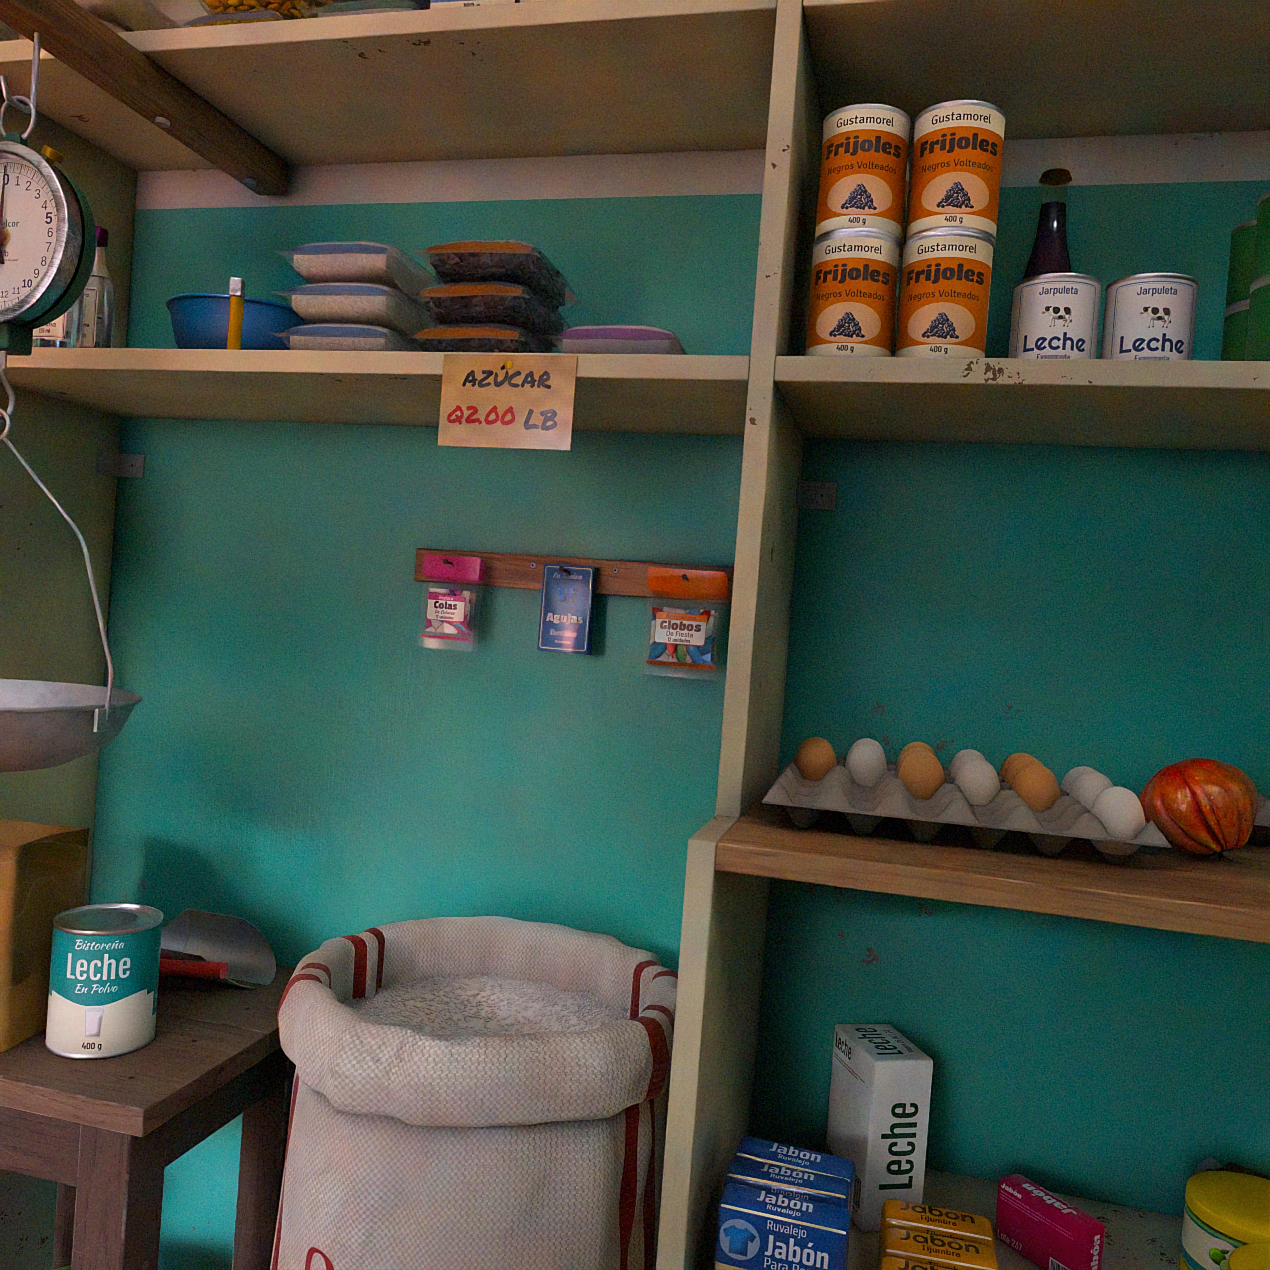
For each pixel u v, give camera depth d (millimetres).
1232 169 1114
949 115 930
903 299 958
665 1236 850
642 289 1269
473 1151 913
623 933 1274
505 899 1312
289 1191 999
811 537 1220
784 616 1165
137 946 1088
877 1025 1137
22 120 1256
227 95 1197
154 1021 1126
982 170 929
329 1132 945
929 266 934
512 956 1245
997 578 1170
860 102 1107
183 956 1282
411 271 1152
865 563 1205
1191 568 1122
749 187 1239
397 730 1349
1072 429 1063
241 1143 1294
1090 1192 1147
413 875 1341
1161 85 1030
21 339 997
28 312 976
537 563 1285
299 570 1383
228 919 1356
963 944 1179
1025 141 1164
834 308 953
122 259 1426
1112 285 994
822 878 820
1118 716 1138
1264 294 880
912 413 1044
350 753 1365
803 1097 1223
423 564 1322
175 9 1429
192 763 1421
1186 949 1123
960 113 927
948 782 1013
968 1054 1178
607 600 1280
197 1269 1419
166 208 1432
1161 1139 1129
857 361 931
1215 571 1116
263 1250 1286
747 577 955
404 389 1112
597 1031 944
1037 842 882
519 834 1307
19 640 1310
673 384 994
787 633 1206
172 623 1430
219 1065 1082
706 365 964
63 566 1368
